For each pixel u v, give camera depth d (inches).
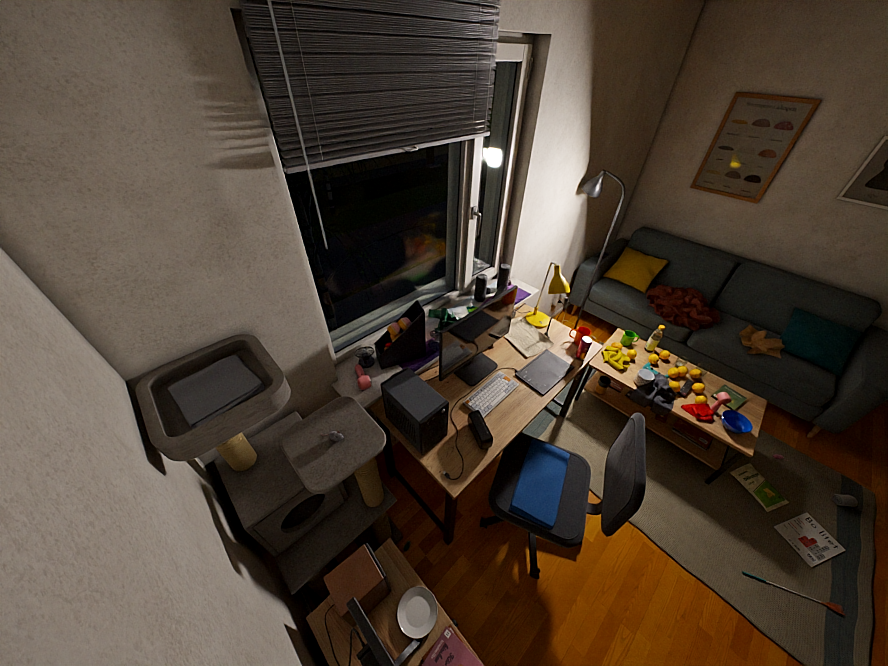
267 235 40.76
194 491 38.36
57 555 14.53
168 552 24.24
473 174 64.75
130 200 30.57
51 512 15.66
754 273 102.02
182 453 32.46
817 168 90.77
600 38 67.51
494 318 65.54
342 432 46.34
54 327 27.70
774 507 76.65
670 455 87.49
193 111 30.64
